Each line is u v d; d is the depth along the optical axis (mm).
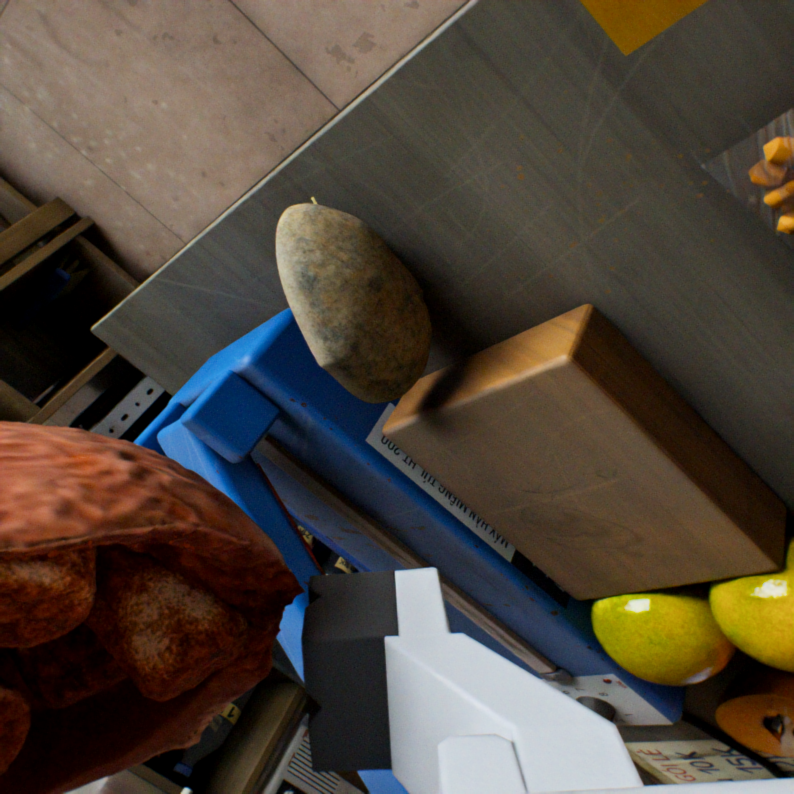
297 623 359
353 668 81
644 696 449
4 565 72
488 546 409
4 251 1394
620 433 324
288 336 376
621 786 57
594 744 62
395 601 87
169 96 1252
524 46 269
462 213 325
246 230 372
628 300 327
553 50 267
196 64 1194
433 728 75
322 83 1145
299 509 432
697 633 391
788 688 440
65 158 1425
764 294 304
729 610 367
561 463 350
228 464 358
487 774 59
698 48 251
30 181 1499
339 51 1101
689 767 610
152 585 87
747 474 362
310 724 83
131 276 1595
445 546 408
